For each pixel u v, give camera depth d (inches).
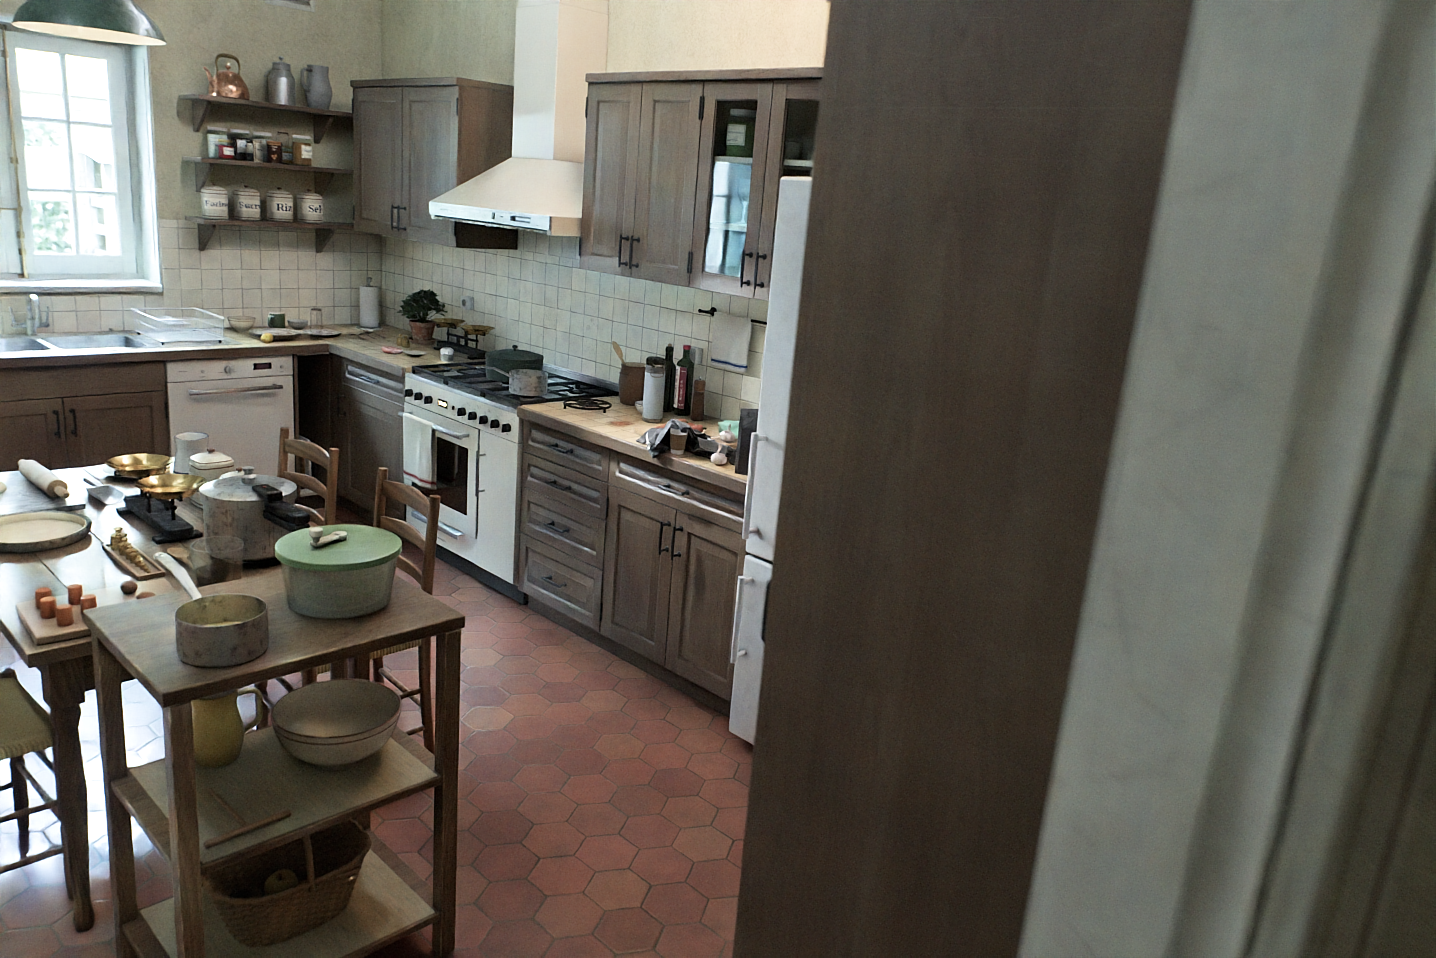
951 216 39.53
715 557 140.28
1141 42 33.87
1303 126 25.41
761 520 129.59
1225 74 26.48
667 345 175.32
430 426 181.23
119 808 88.51
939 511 41.62
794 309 121.49
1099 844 31.71
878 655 44.73
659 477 146.39
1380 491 25.66
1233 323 27.11
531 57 174.40
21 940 94.74
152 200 203.56
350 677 102.69
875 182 41.72
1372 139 24.45
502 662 156.90
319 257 228.08
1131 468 29.50
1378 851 36.36
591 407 169.63
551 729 138.90
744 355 160.51
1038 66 36.39
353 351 202.13
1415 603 34.61
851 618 45.51
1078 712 31.63
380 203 209.16
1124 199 34.90
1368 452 25.55
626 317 181.69
